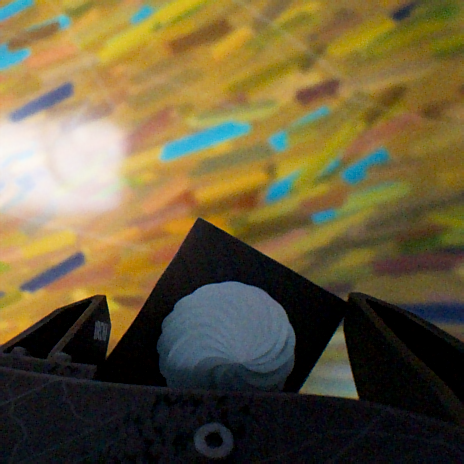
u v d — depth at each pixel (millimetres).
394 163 142
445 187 134
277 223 163
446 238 134
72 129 201
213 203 175
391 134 143
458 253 133
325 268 154
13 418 54
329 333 95
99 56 195
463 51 132
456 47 133
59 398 55
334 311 96
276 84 163
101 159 195
